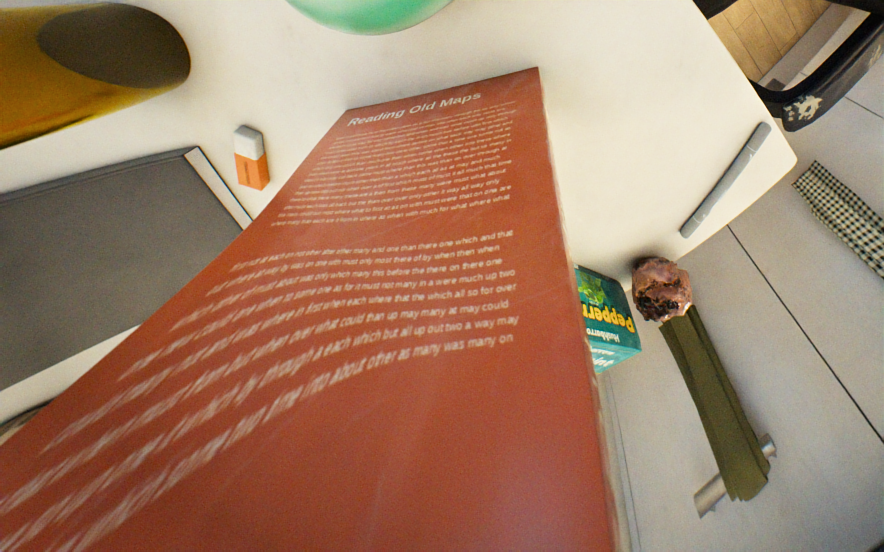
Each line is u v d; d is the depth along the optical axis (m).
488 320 0.055
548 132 0.129
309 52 0.166
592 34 0.192
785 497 0.402
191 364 0.055
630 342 0.200
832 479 0.390
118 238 0.165
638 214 0.245
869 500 0.375
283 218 0.088
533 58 0.190
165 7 0.140
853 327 0.443
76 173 0.158
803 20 1.133
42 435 0.055
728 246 0.735
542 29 0.186
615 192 0.232
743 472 0.408
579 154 0.216
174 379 0.054
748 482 0.403
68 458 0.051
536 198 0.092
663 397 0.529
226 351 0.054
